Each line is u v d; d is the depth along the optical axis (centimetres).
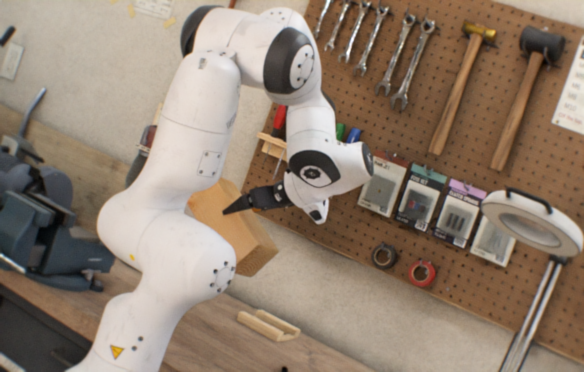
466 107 203.1
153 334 132.2
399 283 210.4
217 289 128.5
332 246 216.9
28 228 174.0
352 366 207.2
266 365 185.6
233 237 183.3
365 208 213.4
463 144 202.9
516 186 196.2
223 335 195.5
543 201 143.6
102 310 181.8
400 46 209.1
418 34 210.0
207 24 134.0
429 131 207.1
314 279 221.2
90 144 259.3
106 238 136.2
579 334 187.0
